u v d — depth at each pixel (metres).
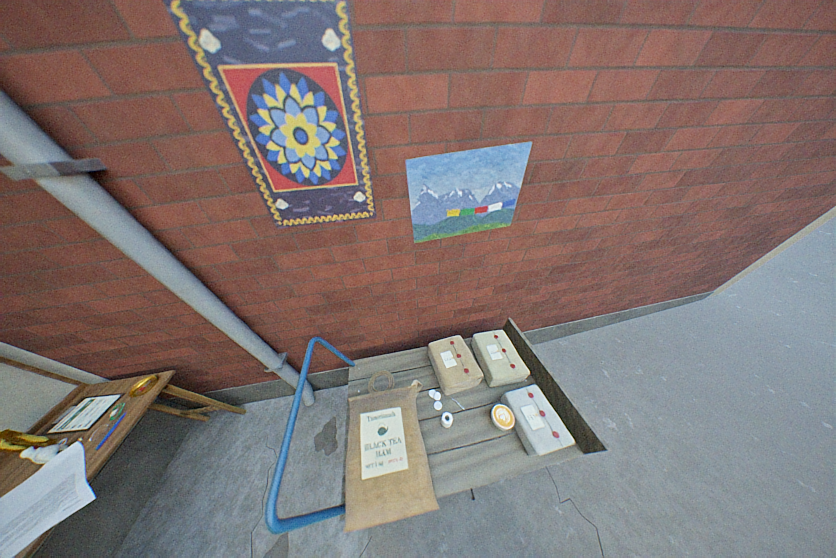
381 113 0.478
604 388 1.305
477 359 0.999
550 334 1.554
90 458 0.657
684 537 0.805
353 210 0.629
